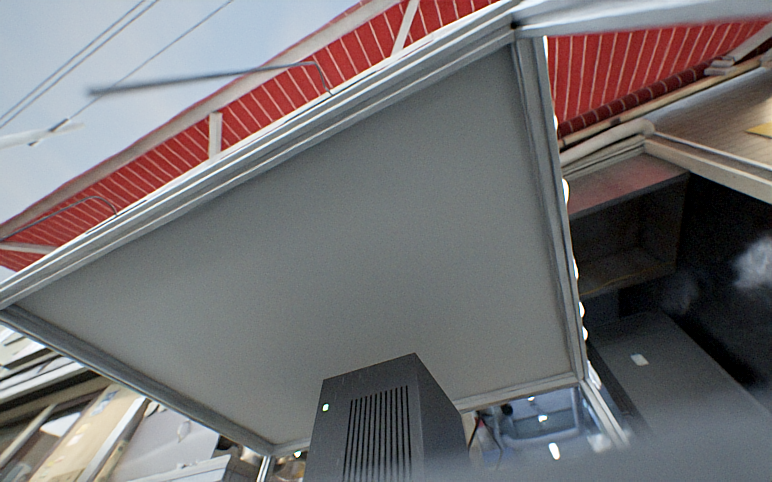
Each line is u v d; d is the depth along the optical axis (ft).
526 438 17.231
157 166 7.404
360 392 1.690
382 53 6.186
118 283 2.018
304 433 3.482
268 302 2.166
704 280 6.740
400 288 2.117
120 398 10.074
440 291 2.146
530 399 15.600
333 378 1.859
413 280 2.075
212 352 2.505
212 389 2.853
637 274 7.900
